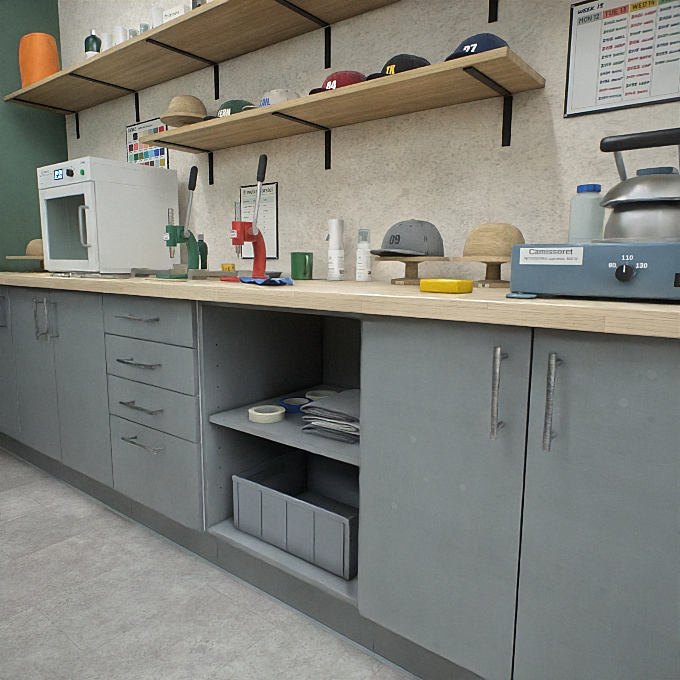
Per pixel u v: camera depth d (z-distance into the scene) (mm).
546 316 867
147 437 1740
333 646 1356
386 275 1794
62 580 1628
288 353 1825
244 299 1314
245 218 2179
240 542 1535
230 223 2248
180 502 1662
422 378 1070
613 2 1293
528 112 1451
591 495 893
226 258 2289
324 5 1679
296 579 1466
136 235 2221
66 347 2027
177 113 2039
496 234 1328
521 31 1439
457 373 1021
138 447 1782
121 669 1276
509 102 1472
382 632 1295
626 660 887
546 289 969
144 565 1711
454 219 1619
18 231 2872
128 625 1430
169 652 1332
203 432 1580
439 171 1632
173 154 2436
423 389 1072
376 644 1311
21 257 2544
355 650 1343
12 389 2405
